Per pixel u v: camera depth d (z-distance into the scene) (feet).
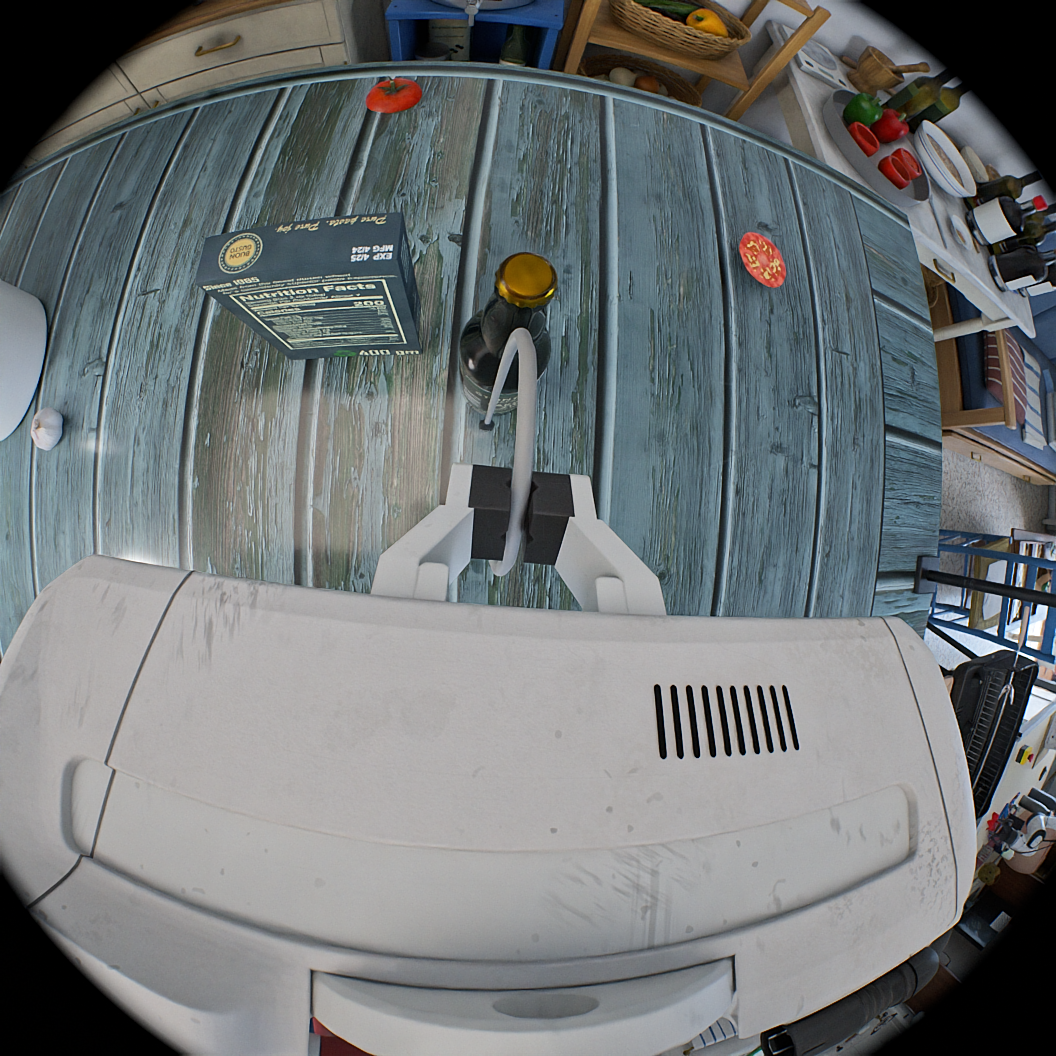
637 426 1.455
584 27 1.732
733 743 0.194
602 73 2.654
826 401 1.565
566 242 1.367
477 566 1.418
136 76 1.200
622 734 0.194
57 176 0.913
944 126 1.876
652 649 0.227
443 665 0.206
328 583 1.354
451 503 0.321
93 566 0.198
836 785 0.179
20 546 1.114
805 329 1.528
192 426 1.237
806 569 1.606
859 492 1.626
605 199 1.370
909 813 0.170
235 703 0.172
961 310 3.751
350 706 0.184
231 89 1.069
